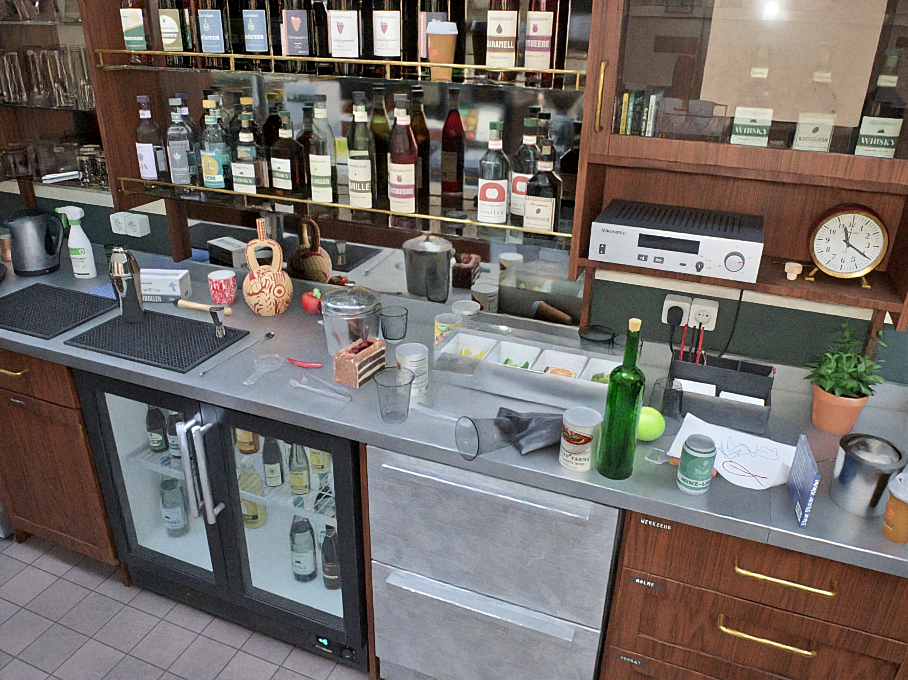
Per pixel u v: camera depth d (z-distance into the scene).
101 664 2.085
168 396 1.872
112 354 1.936
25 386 2.106
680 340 1.912
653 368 1.936
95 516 2.238
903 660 1.359
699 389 1.695
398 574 1.804
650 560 1.493
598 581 1.568
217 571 2.100
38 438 2.201
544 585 1.632
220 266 2.408
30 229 2.441
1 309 2.203
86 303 2.248
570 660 1.696
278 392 1.779
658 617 1.553
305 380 1.838
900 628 1.335
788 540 1.340
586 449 1.474
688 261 1.528
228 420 1.819
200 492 1.981
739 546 1.399
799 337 1.789
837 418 1.621
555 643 1.692
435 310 2.146
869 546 1.299
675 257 1.536
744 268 1.489
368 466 1.695
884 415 1.729
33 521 2.415
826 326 1.753
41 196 2.631
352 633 1.972
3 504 2.436
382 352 1.871
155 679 2.044
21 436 2.234
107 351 1.947
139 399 1.923
